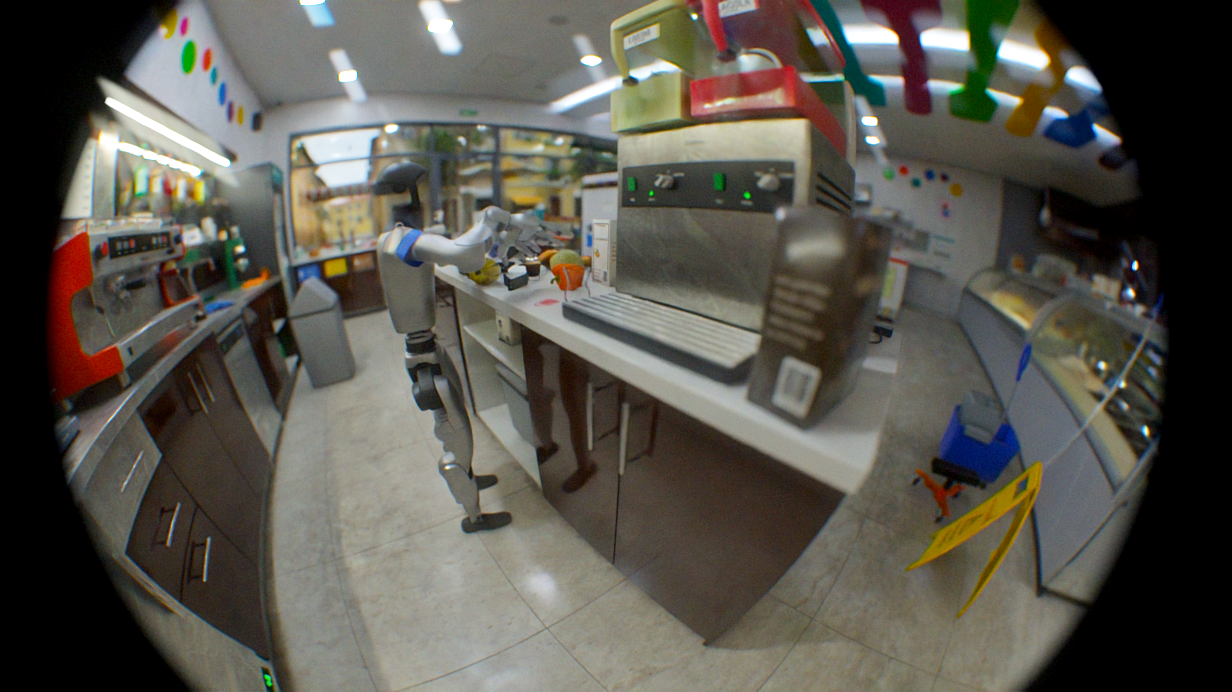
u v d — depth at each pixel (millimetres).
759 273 477
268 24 663
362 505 1060
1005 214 2727
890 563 760
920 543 789
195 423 511
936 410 1671
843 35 1308
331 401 1769
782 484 374
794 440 307
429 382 801
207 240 1080
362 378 2103
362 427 1568
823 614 658
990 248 3195
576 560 974
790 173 385
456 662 546
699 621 595
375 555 850
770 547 404
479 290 917
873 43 1328
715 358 412
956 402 1724
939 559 675
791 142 368
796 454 307
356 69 2042
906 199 4314
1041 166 1348
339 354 1953
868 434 294
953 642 314
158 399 337
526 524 1116
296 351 2169
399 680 429
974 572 526
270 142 2140
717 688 494
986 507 551
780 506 381
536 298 809
